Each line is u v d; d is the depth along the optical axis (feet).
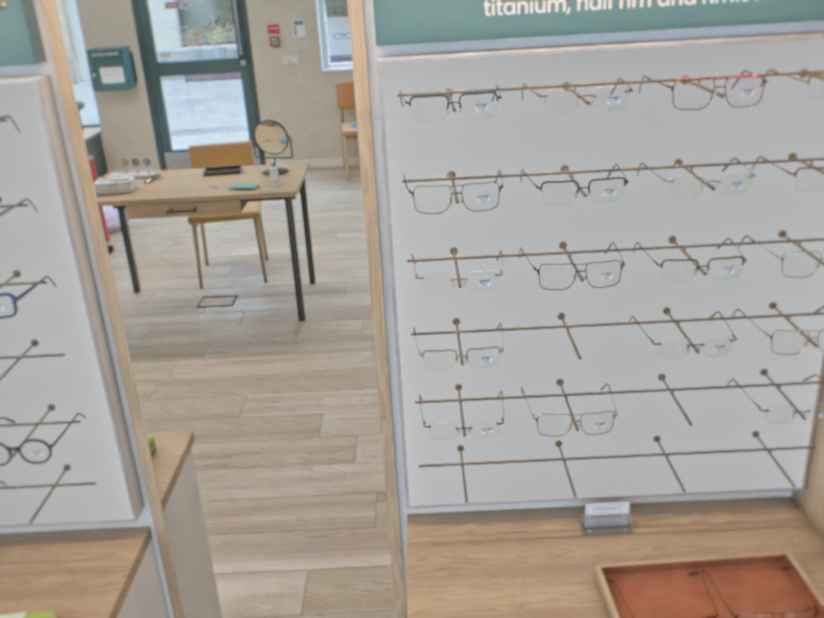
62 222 4.582
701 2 4.162
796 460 5.236
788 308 4.816
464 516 5.520
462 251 4.664
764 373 4.952
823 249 4.673
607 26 4.205
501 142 4.420
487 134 4.403
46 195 4.521
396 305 4.792
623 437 5.160
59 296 4.758
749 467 5.255
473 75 4.281
